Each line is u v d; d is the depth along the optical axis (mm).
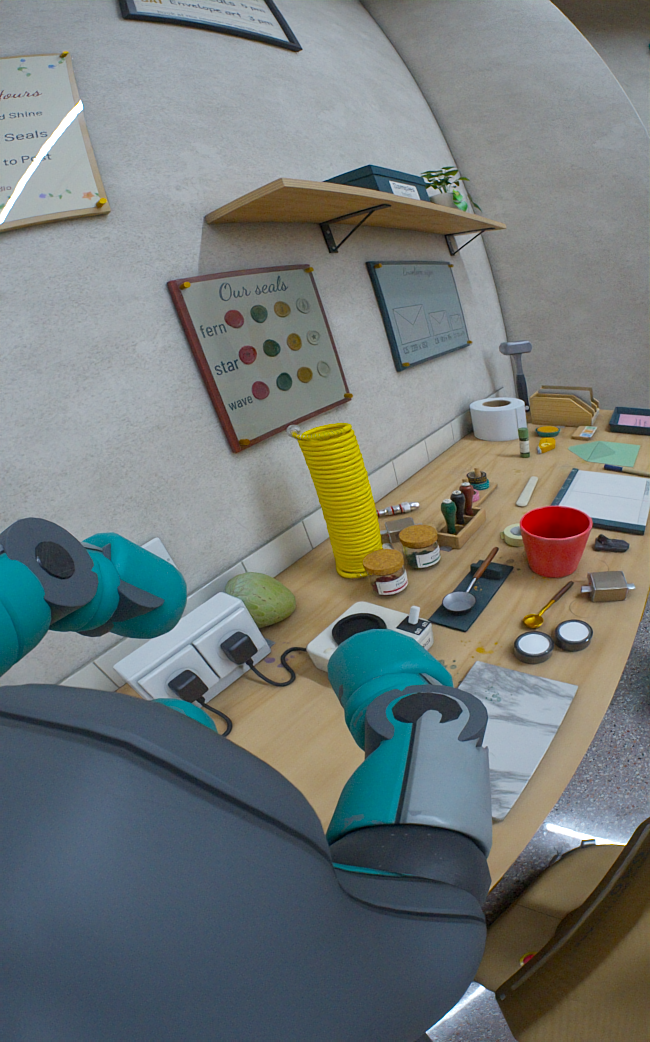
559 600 569
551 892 504
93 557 88
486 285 1239
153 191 450
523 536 607
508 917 478
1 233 335
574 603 555
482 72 616
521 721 399
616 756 957
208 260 558
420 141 851
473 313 1190
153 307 524
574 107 588
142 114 362
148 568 101
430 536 684
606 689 412
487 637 547
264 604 625
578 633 484
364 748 84
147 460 581
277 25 353
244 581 641
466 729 69
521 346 1197
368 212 635
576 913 259
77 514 522
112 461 544
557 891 501
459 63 613
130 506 577
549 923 427
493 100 712
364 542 707
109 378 511
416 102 795
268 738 473
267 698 536
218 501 684
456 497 740
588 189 829
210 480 665
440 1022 277
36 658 502
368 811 50
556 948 194
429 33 511
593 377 1292
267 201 478
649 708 1062
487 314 1266
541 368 1400
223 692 559
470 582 650
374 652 102
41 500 483
